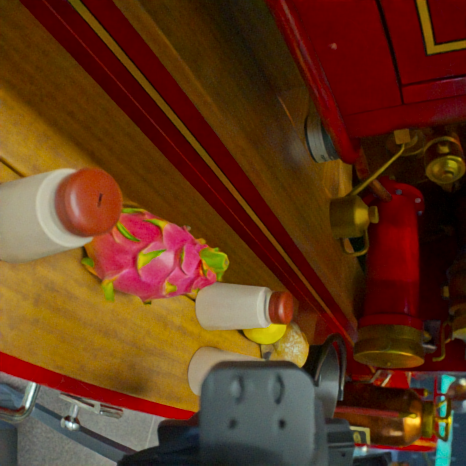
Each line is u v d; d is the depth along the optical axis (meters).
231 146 0.402
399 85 0.298
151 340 0.354
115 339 0.314
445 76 0.249
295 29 0.243
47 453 0.967
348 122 0.324
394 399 0.889
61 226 0.179
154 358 0.355
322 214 0.638
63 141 0.279
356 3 0.220
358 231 0.659
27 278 0.246
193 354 0.410
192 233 0.425
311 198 0.591
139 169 0.356
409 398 0.875
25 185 0.191
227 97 0.376
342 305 0.761
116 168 0.330
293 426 0.132
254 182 0.452
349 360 1.287
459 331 0.704
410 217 0.860
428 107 0.282
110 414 0.316
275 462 0.129
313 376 0.736
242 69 0.412
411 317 0.722
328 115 0.309
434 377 2.456
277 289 0.620
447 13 0.203
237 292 0.403
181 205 0.411
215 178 0.483
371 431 0.879
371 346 0.720
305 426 0.131
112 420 1.216
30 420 0.941
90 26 0.300
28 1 0.277
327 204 0.672
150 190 0.368
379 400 0.907
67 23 0.299
